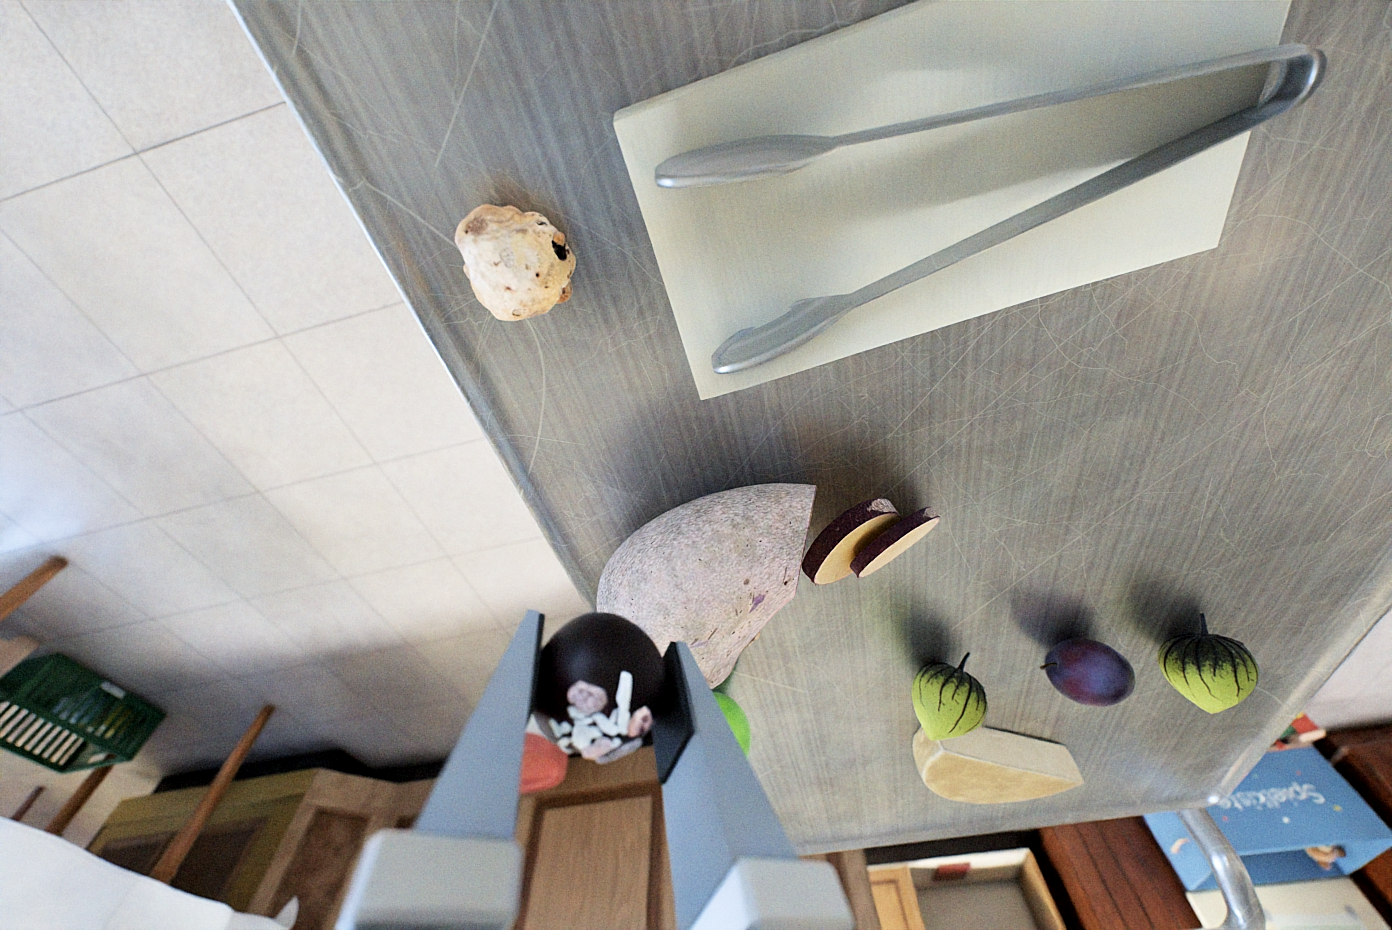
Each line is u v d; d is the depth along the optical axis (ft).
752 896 0.308
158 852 6.257
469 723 0.348
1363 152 0.602
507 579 5.093
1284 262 0.675
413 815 6.568
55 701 5.462
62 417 3.907
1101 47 0.526
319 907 5.806
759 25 0.521
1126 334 0.729
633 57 0.534
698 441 0.818
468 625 5.502
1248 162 0.605
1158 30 0.520
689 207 0.603
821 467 0.855
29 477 4.225
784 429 0.808
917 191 0.600
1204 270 0.678
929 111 0.555
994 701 1.309
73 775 7.251
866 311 0.678
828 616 1.088
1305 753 7.225
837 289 0.661
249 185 3.033
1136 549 0.991
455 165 0.586
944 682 1.105
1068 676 1.082
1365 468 0.885
